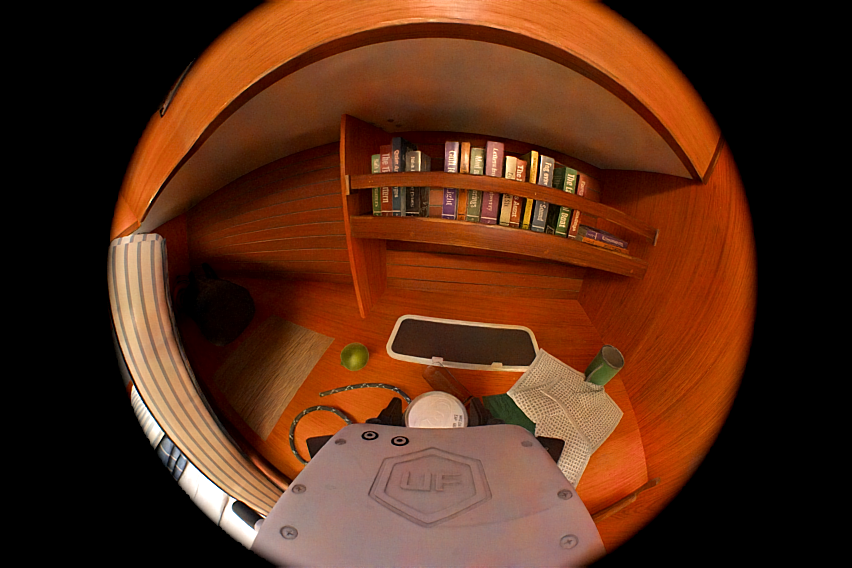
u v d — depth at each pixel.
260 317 0.479
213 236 0.607
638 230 0.252
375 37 0.068
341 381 0.348
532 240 0.336
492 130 0.417
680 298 0.150
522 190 0.301
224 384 0.227
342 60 0.098
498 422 0.097
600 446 0.170
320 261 0.683
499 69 0.127
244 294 0.405
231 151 0.215
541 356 0.408
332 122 0.316
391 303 0.613
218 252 0.649
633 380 0.248
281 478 0.108
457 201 0.421
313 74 0.107
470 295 0.670
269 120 0.182
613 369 0.256
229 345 0.338
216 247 0.640
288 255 0.671
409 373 0.387
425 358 0.427
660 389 0.143
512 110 0.254
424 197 0.437
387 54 0.105
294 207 0.594
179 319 0.307
